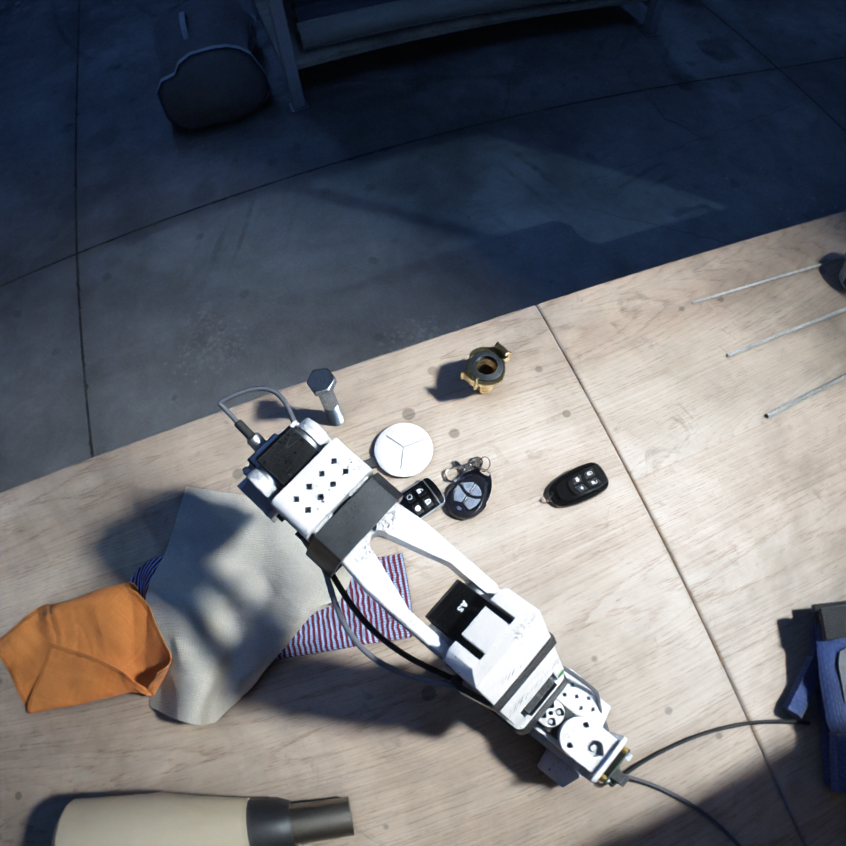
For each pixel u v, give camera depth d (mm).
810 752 460
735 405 614
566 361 647
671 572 543
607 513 572
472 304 1768
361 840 456
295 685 516
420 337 1726
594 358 646
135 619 525
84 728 500
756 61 2308
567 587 544
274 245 1908
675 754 472
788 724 473
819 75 2267
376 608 541
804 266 693
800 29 2437
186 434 630
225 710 504
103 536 584
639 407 619
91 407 1683
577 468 582
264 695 513
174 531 582
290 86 2112
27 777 479
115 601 521
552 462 597
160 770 484
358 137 2122
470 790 471
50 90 2468
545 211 1918
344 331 1748
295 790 476
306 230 1929
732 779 457
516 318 673
